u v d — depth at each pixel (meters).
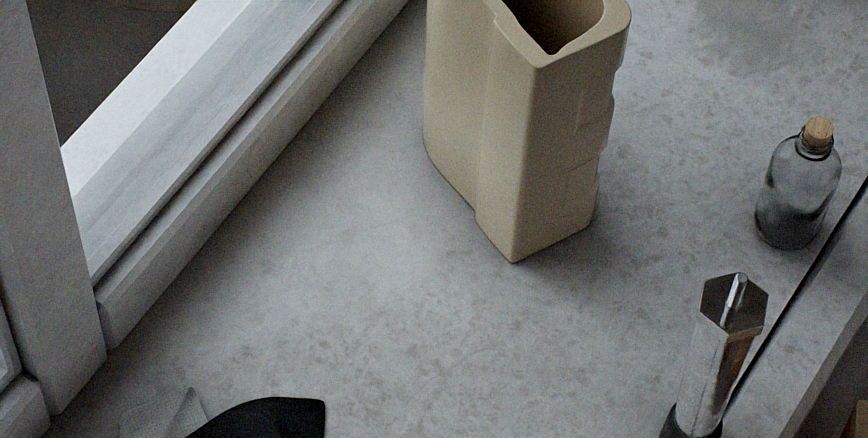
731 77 1.190
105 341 1.065
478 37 1.003
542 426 1.052
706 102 1.179
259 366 1.072
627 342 1.082
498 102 1.010
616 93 1.182
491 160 1.056
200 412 1.050
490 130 1.038
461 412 1.056
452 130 1.095
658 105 1.177
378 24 1.191
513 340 1.082
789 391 1.065
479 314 1.092
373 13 1.174
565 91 0.984
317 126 1.167
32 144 0.873
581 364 1.074
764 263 1.113
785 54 1.200
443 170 1.139
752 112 1.175
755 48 1.203
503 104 1.005
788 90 1.184
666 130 1.167
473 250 1.116
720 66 1.195
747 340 0.920
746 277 0.898
